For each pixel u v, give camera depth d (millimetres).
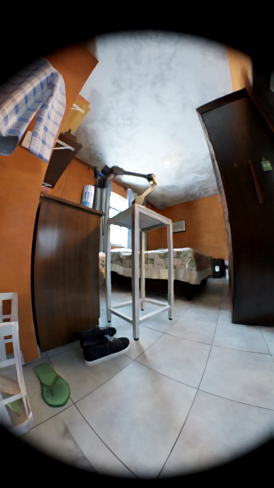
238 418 184
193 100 1166
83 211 747
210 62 646
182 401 282
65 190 2070
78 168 2268
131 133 1808
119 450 140
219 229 3744
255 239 739
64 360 451
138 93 1117
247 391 261
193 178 3104
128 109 1355
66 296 628
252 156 723
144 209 815
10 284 388
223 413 213
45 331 504
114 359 509
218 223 3768
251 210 757
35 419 167
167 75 871
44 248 551
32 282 562
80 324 673
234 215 836
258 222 727
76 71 519
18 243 426
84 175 2399
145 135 1859
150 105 1298
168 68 786
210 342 610
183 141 1954
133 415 241
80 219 729
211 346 571
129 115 1457
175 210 4774
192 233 4315
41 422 165
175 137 1879
